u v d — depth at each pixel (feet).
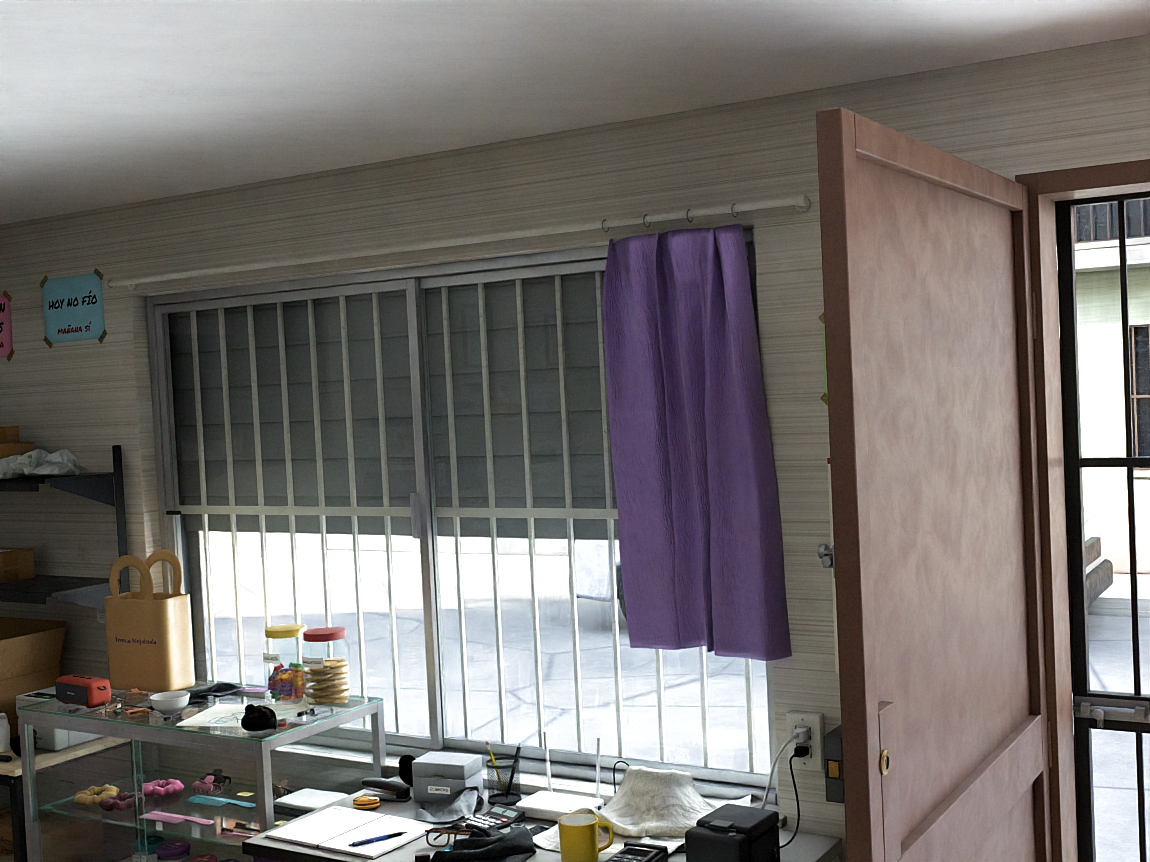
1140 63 8.210
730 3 7.070
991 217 8.016
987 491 7.801
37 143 9.869
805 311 9.431
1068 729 8.964
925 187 6.905
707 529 9.797
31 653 13.070
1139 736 9.047
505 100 9.176
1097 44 8.332
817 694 9.546
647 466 10.007
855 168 5.834
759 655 9.574
